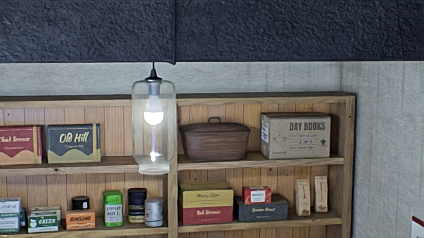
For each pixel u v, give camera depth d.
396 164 2.730
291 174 3.331
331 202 3.319
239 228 3.088
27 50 1.536
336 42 1.678
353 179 3.187
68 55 1.555
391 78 2.760
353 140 3.134
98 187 3.152
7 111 3.024
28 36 1.532
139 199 3.059
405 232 2.660
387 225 2.824
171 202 3.004
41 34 1.537
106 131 3.123
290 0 1.640
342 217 3.177
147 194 3.202
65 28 1.546
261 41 1.640
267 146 3.122
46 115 3.060
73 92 3.081
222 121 3.225
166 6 1.584
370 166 2.988
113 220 3.019
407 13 1.704
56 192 3.117
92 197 3.153
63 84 3.067
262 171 3.299
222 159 3.053
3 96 2.997
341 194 3.183
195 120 3.198
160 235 3.243
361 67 3.066
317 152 3.125
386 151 2.821
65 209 3.136
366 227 3.044
